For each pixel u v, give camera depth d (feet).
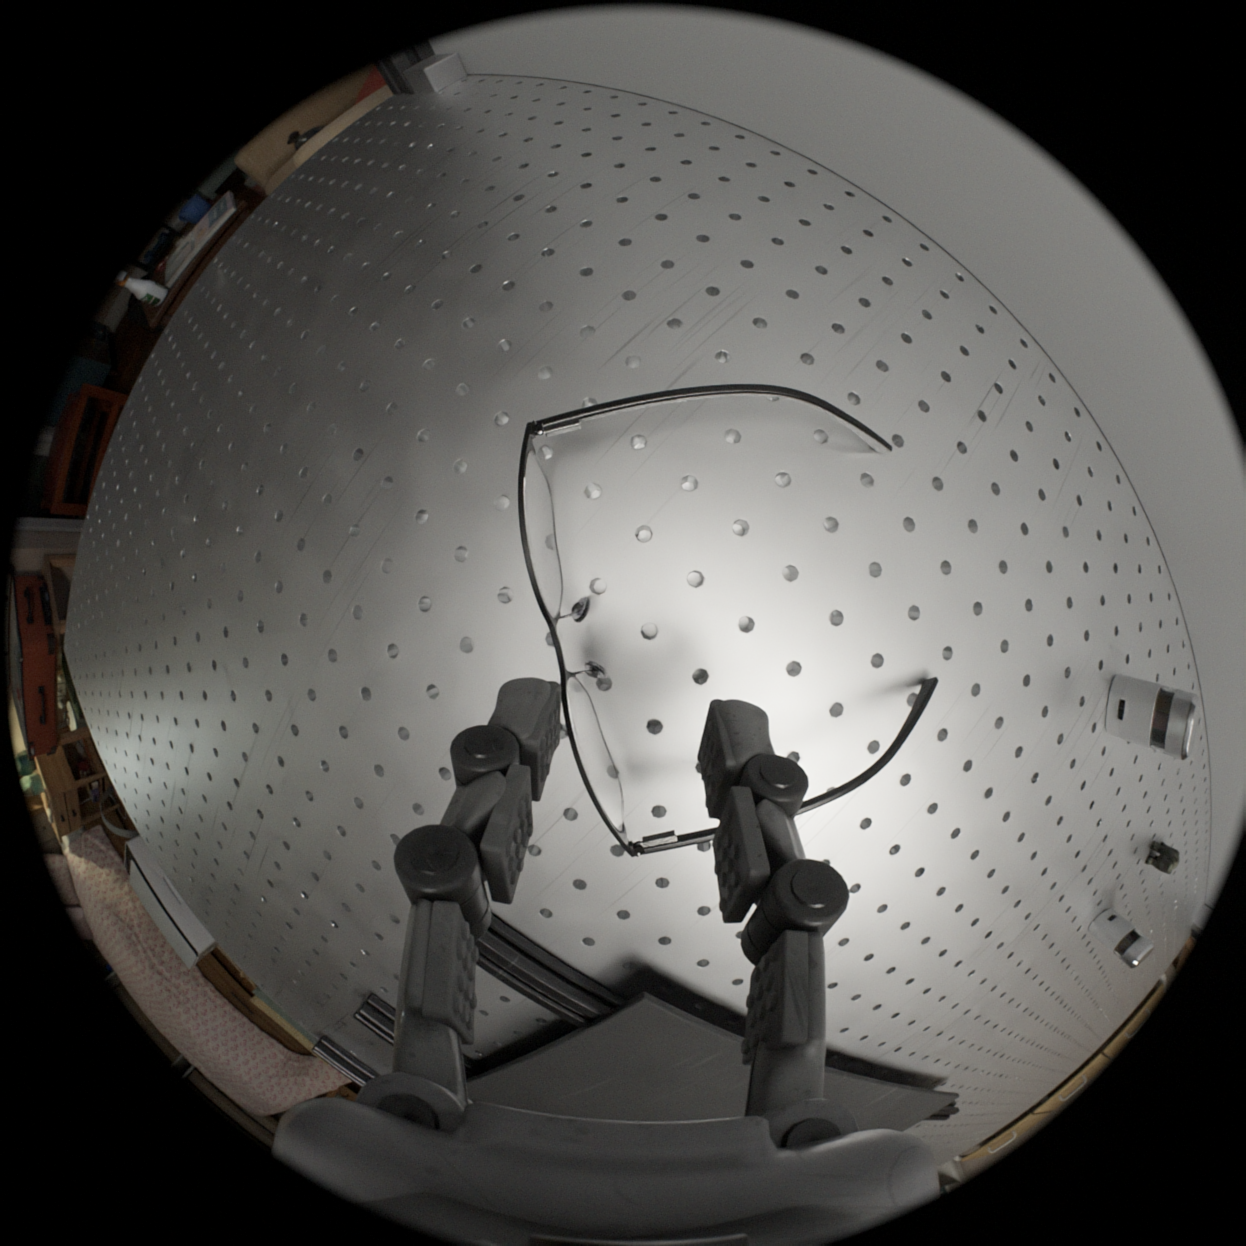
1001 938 0.598
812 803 0.469
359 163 0.507
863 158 0.402
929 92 0.169
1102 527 0.518
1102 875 0.575
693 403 0.549
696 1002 0.631
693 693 0.582
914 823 0.584
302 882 0.657
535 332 0.548
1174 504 0.400
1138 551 0.512
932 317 0.509
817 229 0.504
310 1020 0.725
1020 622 0.548
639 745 0.592
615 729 0.591
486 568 0.581
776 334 0.532
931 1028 0.627
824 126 0.373
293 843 0.647
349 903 0.651
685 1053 0.548
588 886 0.616
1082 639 0.541
